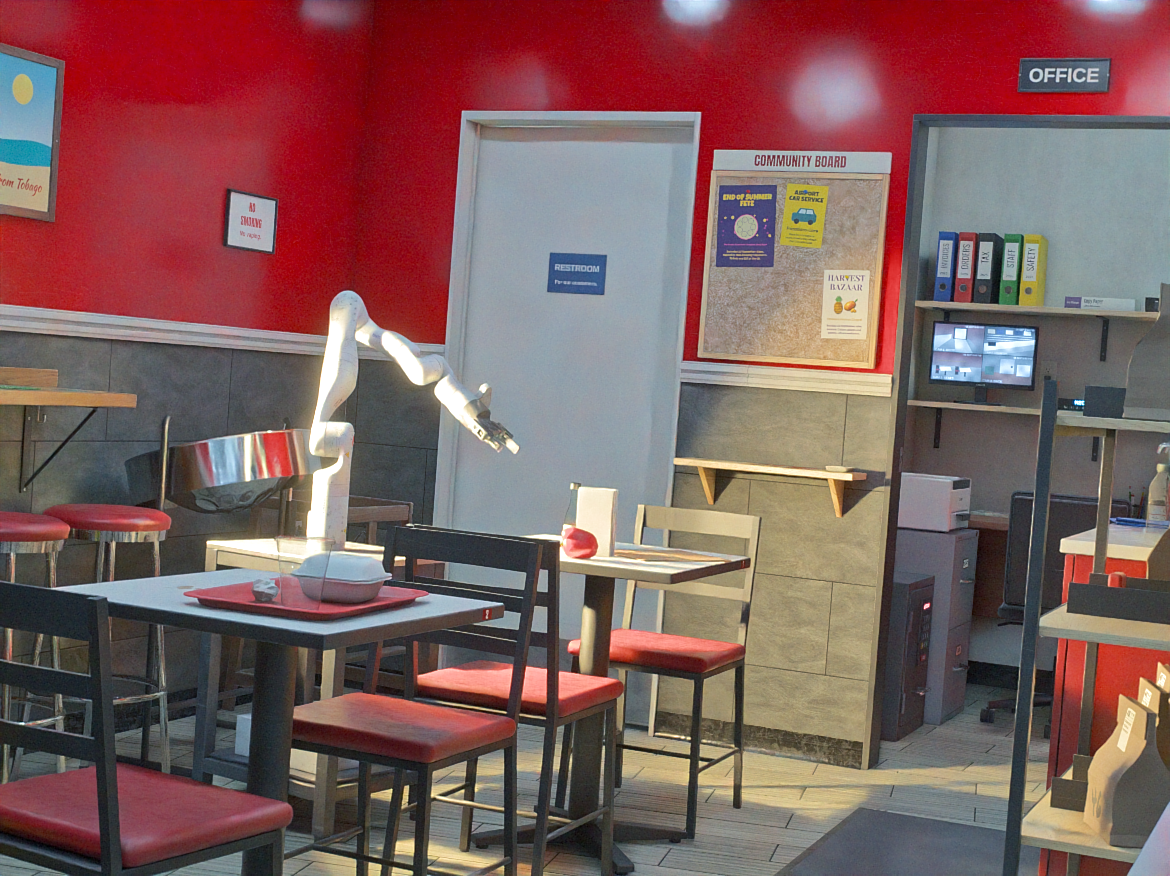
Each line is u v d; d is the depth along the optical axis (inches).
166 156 213.92
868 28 223.98
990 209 299.82
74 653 206.02
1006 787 219.87
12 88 188.82
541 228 246.51
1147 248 289.34
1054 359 295.53
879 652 224.50
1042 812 133.36
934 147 301.42
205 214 221.88
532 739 228.14
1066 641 158.73
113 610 117.38
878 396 223.64
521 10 244.02
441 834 177.98
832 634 226.13
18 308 192.25
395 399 252.37
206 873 158.52
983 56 218.04
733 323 230.75
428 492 250.20
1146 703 136.36
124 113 206.23
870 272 223.25
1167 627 129.89
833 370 225.99
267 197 232.66
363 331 189.77
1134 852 122.96
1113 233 291.54
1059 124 216.01
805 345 226.76
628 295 241.16
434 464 249.80
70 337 200.97
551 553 150.24
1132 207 290.29
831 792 210.02
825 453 226.45
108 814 97.86
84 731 192.49
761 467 222.96
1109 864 157.10
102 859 98.66
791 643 228.38
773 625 229.37
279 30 233.07
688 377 233.33
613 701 165.02
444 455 249.49
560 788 189.33
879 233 222.52
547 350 246.18
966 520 270.91
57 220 197.40
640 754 223.77
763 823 192.38
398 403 252.17
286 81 235.49
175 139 215.22
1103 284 292.23
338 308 188.15
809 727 227.41
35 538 164.63
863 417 224.40
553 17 242.02
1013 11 216.52
